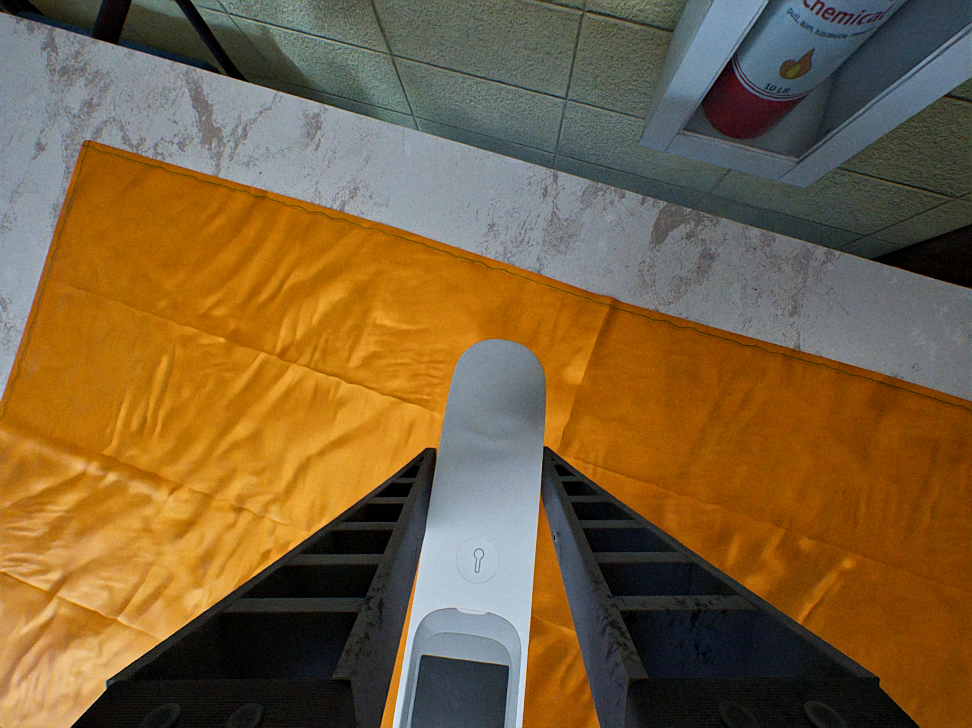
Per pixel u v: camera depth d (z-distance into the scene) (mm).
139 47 889
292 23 884
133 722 52
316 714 53
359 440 443
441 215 443
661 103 547
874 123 479
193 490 455
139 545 459
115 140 474
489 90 900
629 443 422
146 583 457
